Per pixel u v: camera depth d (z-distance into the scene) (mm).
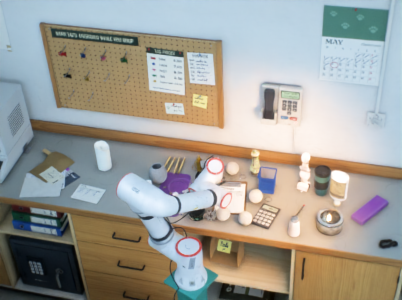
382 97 3371
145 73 3602
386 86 3326
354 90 3384
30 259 4005
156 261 3708
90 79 3717
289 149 3719
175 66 3526
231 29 3335
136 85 3667
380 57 3230
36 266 4028
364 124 3497
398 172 3618
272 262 3774
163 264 3710
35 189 3690
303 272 3421
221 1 3252
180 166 3767
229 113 3663
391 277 3346
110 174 3760
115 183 3705
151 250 3660
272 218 3453
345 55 3269
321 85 3412
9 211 4002
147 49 3501
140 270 3727
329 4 3128
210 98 3602
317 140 3634
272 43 3329
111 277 3897
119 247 3713
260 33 3310
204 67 3486
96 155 3733
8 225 3918
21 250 3988
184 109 3691
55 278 4083
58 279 4002
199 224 3458
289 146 3706
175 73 3554
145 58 3540
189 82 3569
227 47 3405
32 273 4090
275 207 3511
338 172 3415
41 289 4177
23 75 3846
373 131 3511
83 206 3584
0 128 3635
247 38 3345
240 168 3758
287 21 3234
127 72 3626
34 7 3535
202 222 3468
